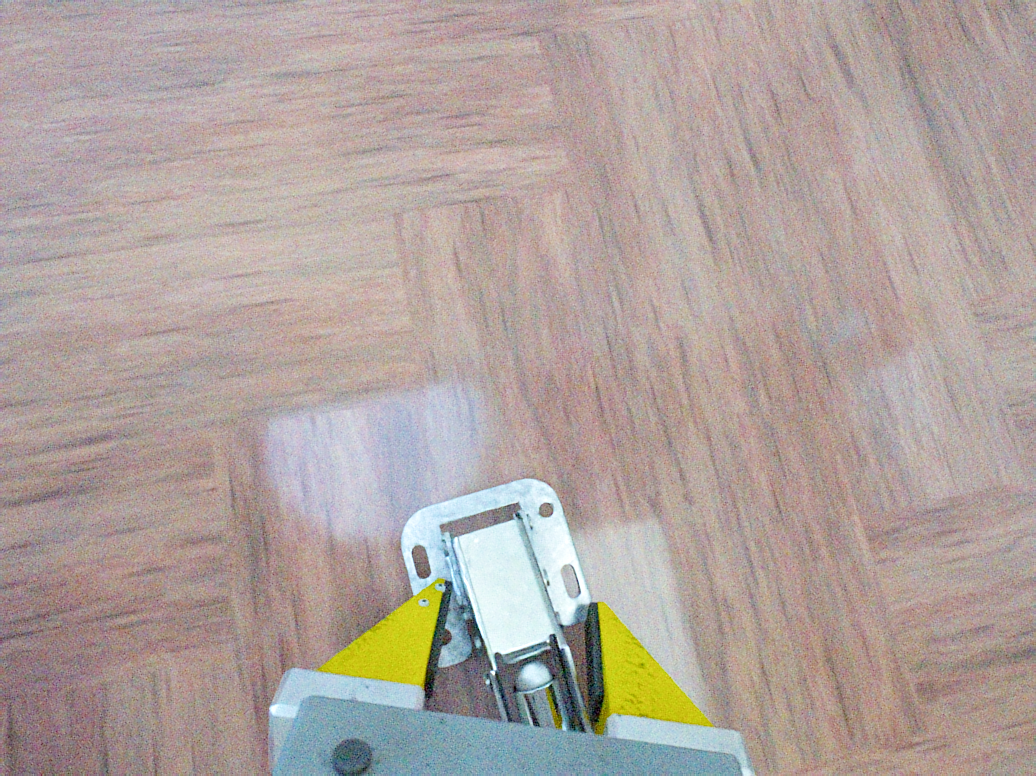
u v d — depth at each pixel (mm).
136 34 231
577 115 238
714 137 241
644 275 225
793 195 238
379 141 229
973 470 218
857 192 240
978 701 200
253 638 186
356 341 210
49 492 191
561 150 234
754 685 195
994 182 247
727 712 193
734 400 217
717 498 208
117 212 214
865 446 217
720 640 197
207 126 224
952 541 211
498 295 218
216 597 188
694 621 198
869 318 228
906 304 231
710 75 247
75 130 220
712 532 205
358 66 235
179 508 193
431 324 214
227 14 236
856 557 207
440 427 206
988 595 208
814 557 206
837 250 234
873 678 199
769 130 244
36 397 197
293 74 232
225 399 202
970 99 255
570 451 208
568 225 227
